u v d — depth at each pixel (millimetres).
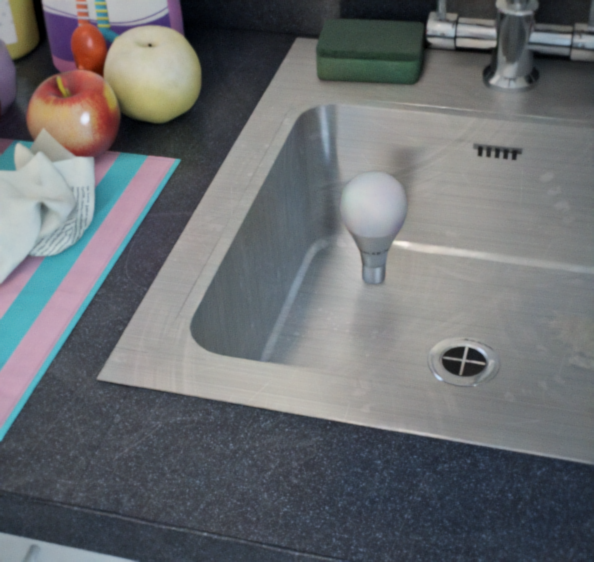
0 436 695
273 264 957
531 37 969
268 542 624
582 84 999
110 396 720
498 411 691
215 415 703
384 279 1022
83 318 782
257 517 638
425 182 1018
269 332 967
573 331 959
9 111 1013
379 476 657
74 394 723
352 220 959
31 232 811
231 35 1111
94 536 661
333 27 1038
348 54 1003
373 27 1035
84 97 893
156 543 648
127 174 921
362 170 1029
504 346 950
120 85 946
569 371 923
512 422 683
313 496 648
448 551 613
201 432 692
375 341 962
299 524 633
